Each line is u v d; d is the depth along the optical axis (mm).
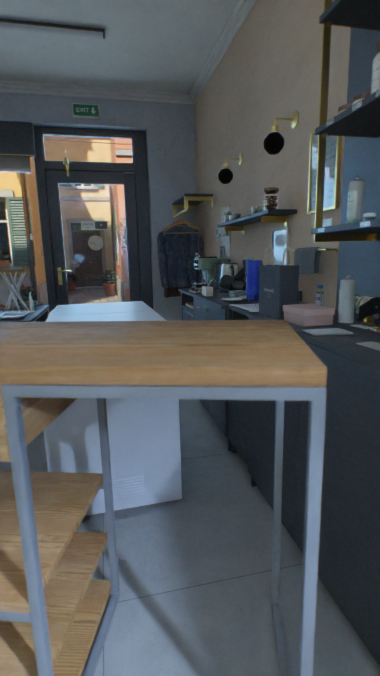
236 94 3124
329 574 1276
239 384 664
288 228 2379
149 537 1665
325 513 1275
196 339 884
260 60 2645
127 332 988
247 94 2904
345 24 1444
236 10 2849
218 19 2990
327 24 1432
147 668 1133
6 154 4124
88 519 1789
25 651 930
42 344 869
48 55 3460
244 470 2169
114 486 1778
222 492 1971
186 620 1280
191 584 1421
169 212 4598
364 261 1701
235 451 2362
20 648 937
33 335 977
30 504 764
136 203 4610
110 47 3352
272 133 2198
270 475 1711
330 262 1991
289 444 1504
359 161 1690
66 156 4323
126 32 3135
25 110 4072
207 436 2590
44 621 820
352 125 1412
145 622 1276
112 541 1313
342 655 1158
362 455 1064
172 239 4312
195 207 4583
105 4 2785
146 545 1619
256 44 2691
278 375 655
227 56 3269
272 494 1703
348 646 1184
